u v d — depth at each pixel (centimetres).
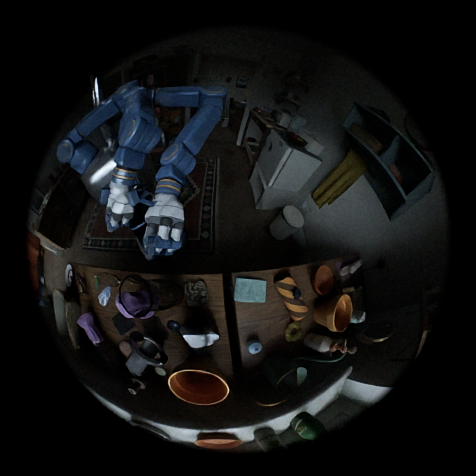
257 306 35.8
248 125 160.3
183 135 20.8
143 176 40.5
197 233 118.7
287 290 35.1
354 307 39.5
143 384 8.2
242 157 190.2
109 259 82.7
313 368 24.3
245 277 38.8
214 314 31.3
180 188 23.2
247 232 132.1
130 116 9.1
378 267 41.3
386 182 32.4
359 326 36.0
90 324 11.8
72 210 58.7
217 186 148.7
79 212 79.4
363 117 21.7
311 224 115.0
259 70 59.4
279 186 114.6
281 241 137.5
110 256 84.3
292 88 77.9
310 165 87.3
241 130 175.9
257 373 23.7
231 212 137.6
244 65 124.0
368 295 47.8
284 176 101.8
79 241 69.5
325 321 29.4
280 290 36.3
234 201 144.8
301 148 77.1
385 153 18.5
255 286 36.6
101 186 25.1
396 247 30.9
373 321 30.4
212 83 196.0
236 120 196.4
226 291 104.2
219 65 117.9
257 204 139.1
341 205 76.7
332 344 21.6
